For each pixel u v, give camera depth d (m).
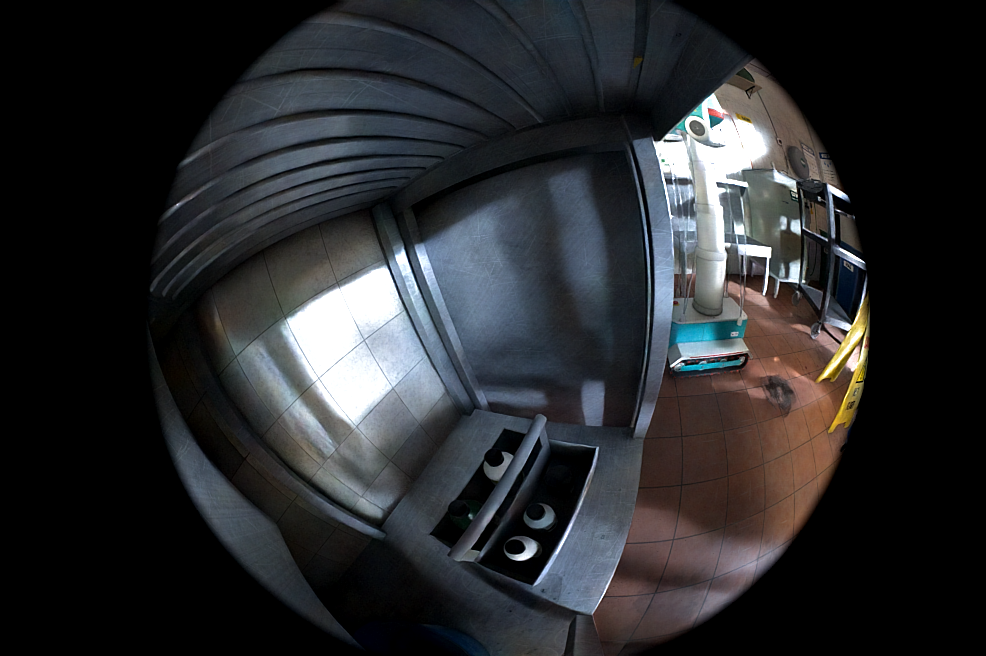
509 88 0.127
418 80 0.084
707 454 0.421
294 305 0.299
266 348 0.235
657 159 0.195
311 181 0.154
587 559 0.225
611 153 0.292
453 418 0.722
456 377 0.668
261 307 0.226
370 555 0.239
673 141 1.047
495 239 0.479
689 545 0.177
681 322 0.744
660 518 0.328
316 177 0.154
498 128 0.241
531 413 0.748
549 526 0.284
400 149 0.211
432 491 0.467
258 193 0.083
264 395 0.213
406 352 0.572
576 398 0.625
